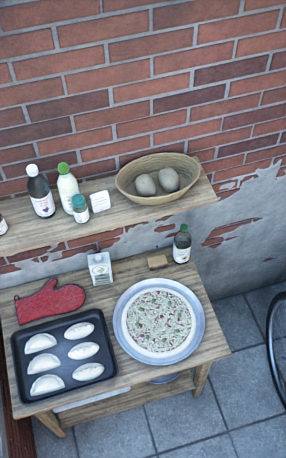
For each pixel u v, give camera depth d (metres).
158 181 1.588
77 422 2.247
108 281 2.002
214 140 1.613
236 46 1.313
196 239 2.153
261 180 1.896
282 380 2.583
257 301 2.855
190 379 2.346
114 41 1.192
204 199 1.542
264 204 2.061
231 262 2.467
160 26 1.189
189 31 1.224
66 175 1.390
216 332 1.880
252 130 1.634
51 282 2.003
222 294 2.810
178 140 1.568
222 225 2.122
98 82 1.277
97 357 1.836
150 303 1.943
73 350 1.822
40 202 1.433
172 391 2.315
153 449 2.405
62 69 1.212
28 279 2.027
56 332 1.901
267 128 1.642
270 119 1.606
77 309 1.940
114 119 1.402
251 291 2.894
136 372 1.799
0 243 1.468
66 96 1.291
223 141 1.631
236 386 2.572
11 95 1.234
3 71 1.169
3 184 1.502
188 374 2.360
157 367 1.808
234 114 1.541
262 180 1.898
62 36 1.136
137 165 1.573
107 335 1.860
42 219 1.517
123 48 1.210
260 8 1.229
